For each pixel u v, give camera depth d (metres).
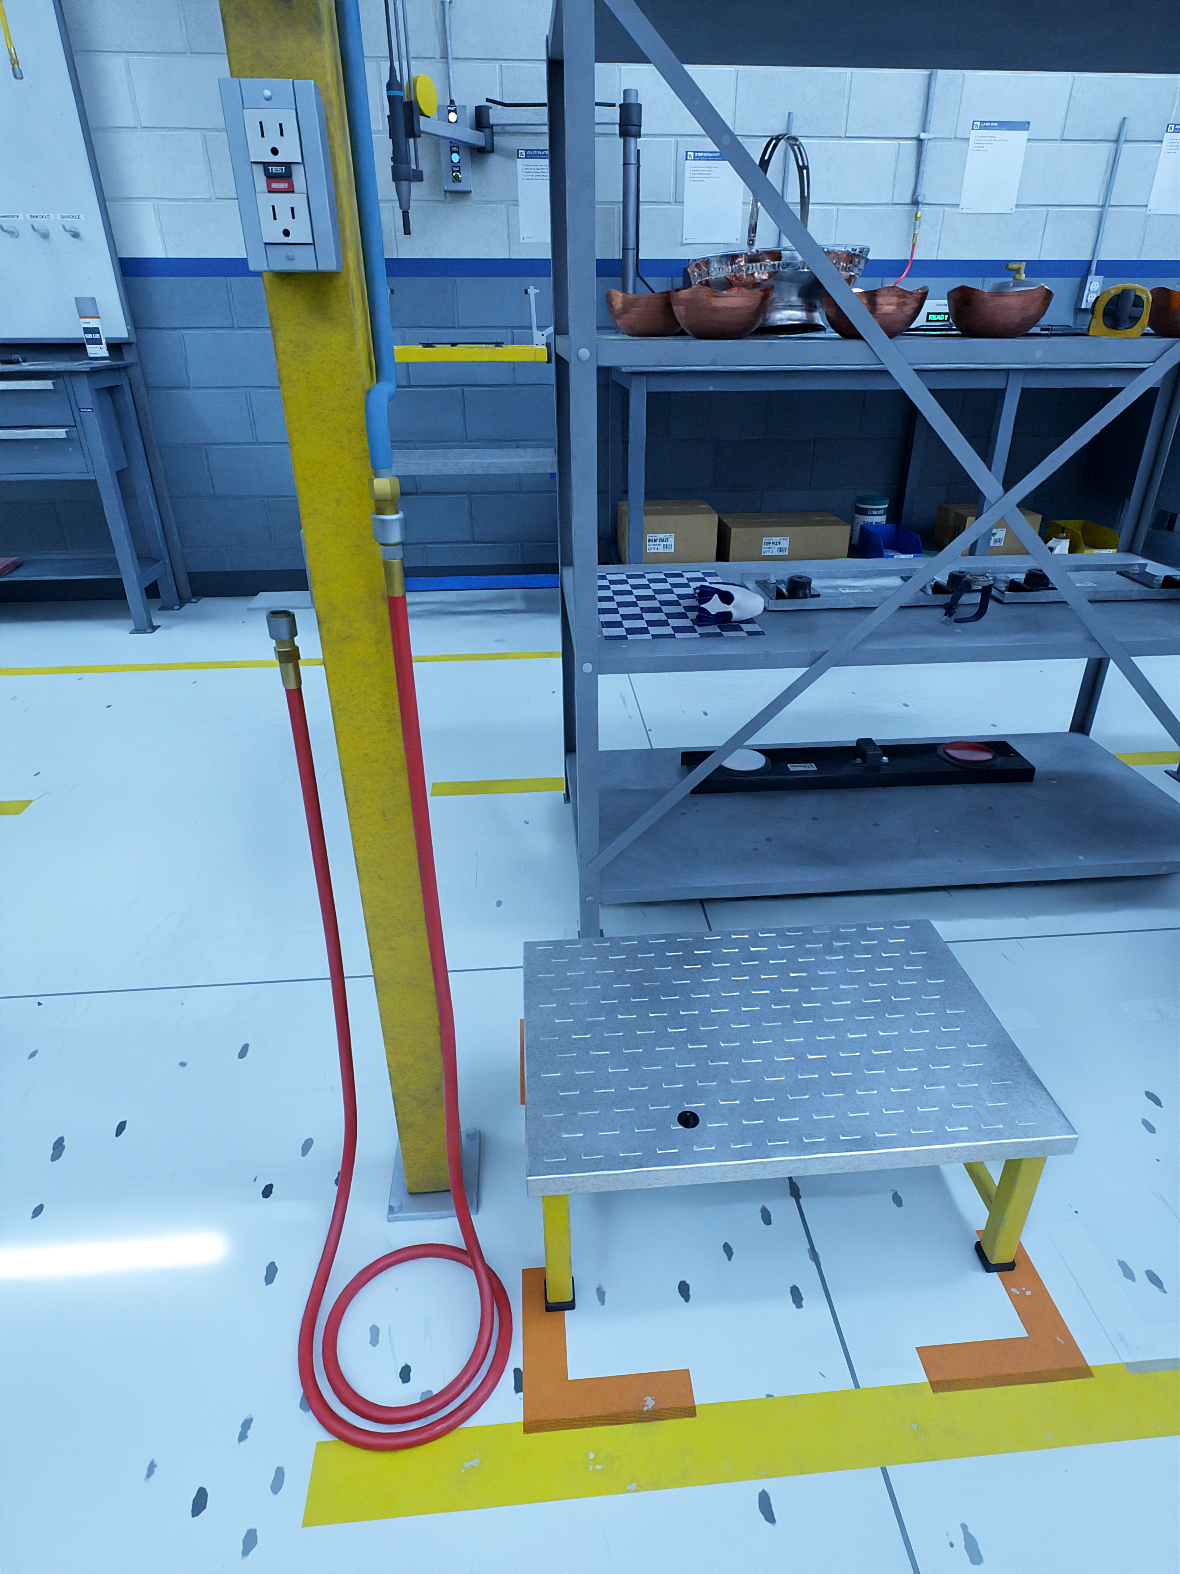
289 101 0.594
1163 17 1.298
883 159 3.231
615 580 1.807
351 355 0.712
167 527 3.562
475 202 3.186
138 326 3.269
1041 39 1.399
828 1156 0.944
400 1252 1.099
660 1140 0.961
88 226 3.061
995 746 2.064
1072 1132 0.969
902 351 1.231
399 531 0.722
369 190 0.684
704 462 3.671
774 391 3.567
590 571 1.332
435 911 0.894
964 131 3.213
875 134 3.194
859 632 1.413
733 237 3.303
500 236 3.238
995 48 1.445
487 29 2.961
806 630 1.518
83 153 2.967
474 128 3.083
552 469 3.090
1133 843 1.749
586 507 1.288
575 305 1.166
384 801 0.901
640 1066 1.056
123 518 3.156
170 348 3.311
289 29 0.615
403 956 0.993
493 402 3.494
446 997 0.944
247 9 0.608
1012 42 1.414
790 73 3.089
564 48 1.049
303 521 0.768
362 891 0.949
